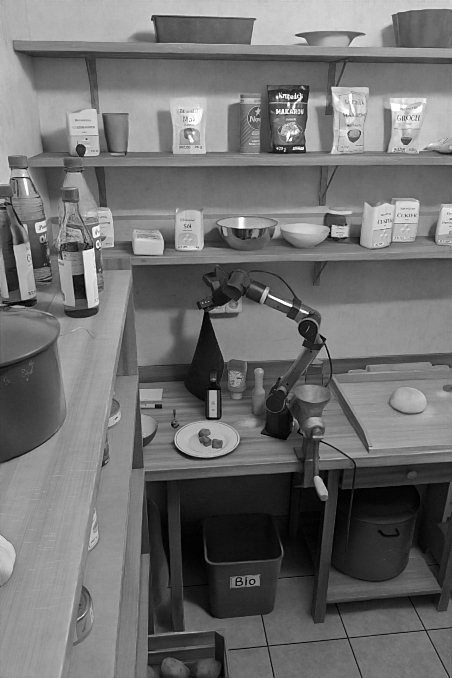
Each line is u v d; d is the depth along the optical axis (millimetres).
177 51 1508
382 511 2016
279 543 2041
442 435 1782
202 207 1918
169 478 1648
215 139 1835
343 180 1938
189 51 1511
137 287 2004
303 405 1585
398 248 1859
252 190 1915
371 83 1823
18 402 603
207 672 1728
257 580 2009
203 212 1925
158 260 1730
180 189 1886
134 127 1792
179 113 1713
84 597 753
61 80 1715
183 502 2408
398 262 2083
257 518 2191
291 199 1943
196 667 1738
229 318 2093
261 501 2456
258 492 2434
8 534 514
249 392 2078
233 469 1662
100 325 1003
